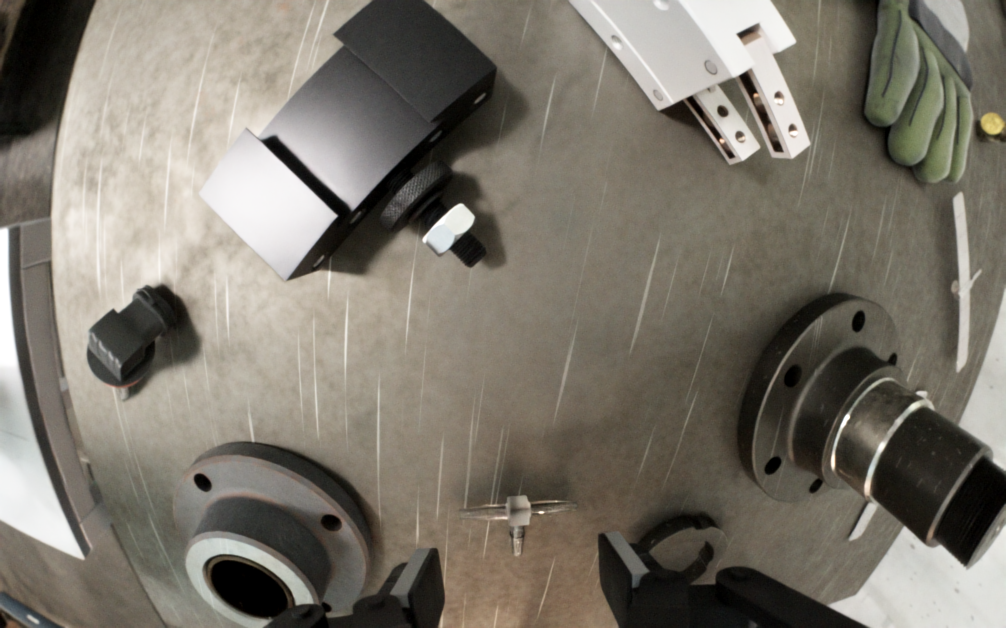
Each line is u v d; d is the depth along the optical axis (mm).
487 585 219
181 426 141
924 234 171
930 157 130
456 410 167
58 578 1015
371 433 164
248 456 144
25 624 923
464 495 187
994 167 153
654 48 95
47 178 434
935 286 191
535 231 141
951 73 99
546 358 165
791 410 185
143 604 1190
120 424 131
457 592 217
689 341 174
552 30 105
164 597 182
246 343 135
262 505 148
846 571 327
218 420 145
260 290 127
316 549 160
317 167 98
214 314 126
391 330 147
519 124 121
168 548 167
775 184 146
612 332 165
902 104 113
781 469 203
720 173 141
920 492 121
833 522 273
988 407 266
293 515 156
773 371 174
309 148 94
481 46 105
